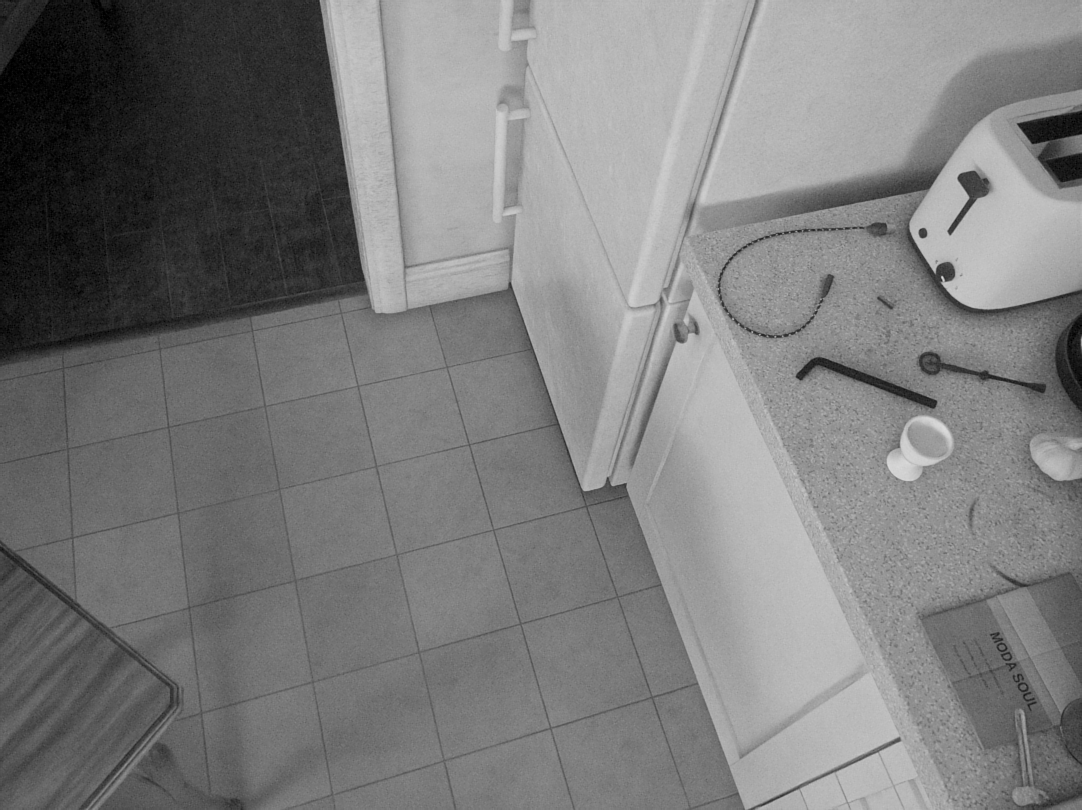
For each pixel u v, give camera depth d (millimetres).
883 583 943
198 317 2105
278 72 2523
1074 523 995
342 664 1748
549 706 1739
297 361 2071
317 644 1763
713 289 1115
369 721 1701
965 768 858
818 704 1184
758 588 1294
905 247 1173
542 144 1630
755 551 1275
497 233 2057
